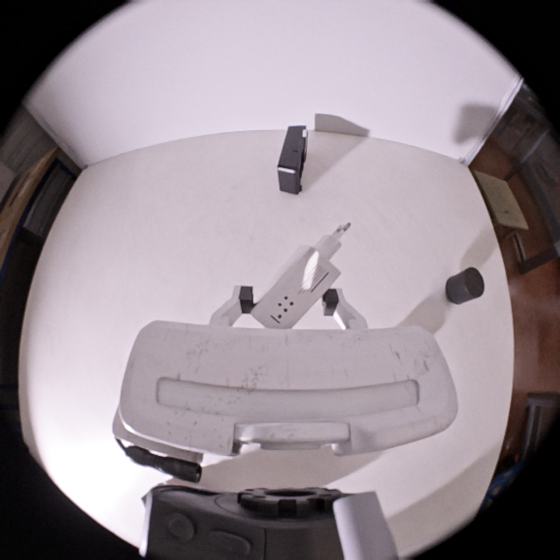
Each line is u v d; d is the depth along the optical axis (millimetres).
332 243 157
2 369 582
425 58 230
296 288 144
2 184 544
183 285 390
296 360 104
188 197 467
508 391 247
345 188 440
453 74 234
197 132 547
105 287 405
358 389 93
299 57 313
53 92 238
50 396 308
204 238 422
